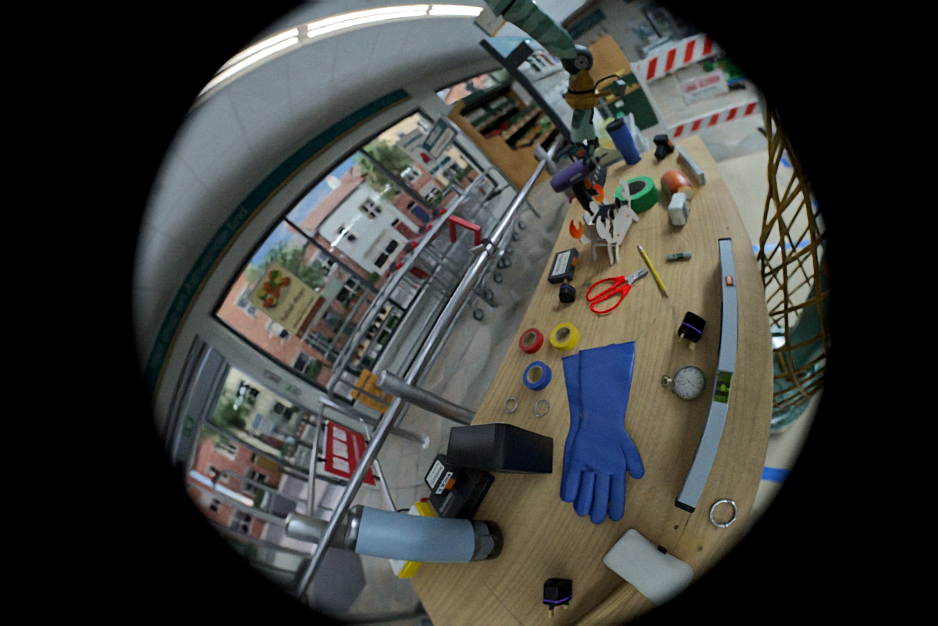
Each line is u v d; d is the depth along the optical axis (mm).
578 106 281
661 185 454
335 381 1385
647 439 228
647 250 412
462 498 318
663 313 316
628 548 123
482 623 139
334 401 1365
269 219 1792
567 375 397
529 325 574
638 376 295
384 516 221
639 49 3292
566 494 245
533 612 131
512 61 612
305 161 1970
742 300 206
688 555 90
